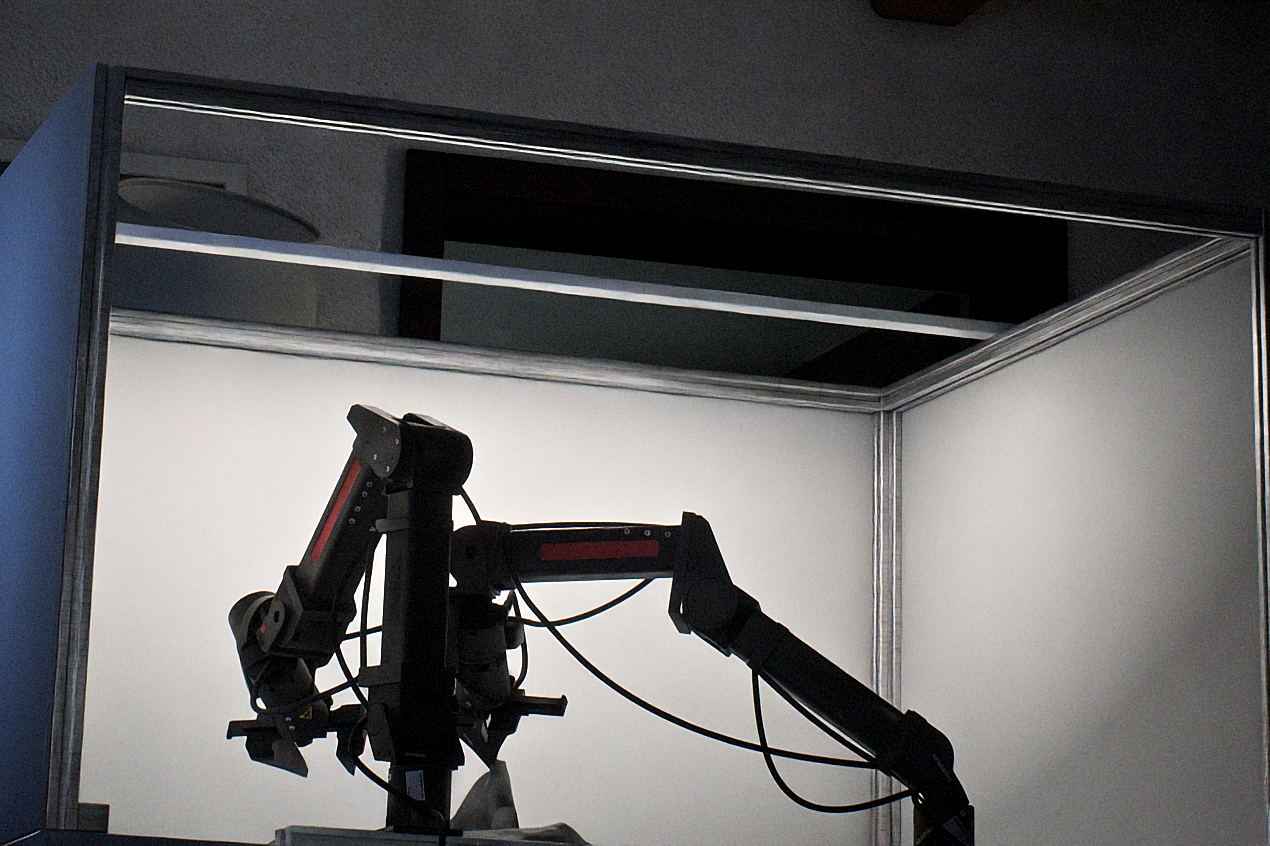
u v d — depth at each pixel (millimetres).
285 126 5545
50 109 5455
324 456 4674
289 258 4350
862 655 4828
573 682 4695
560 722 4675
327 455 4676
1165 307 4239
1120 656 4237
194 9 5558
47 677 3452
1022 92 5890
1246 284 4066
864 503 4888
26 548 3631
